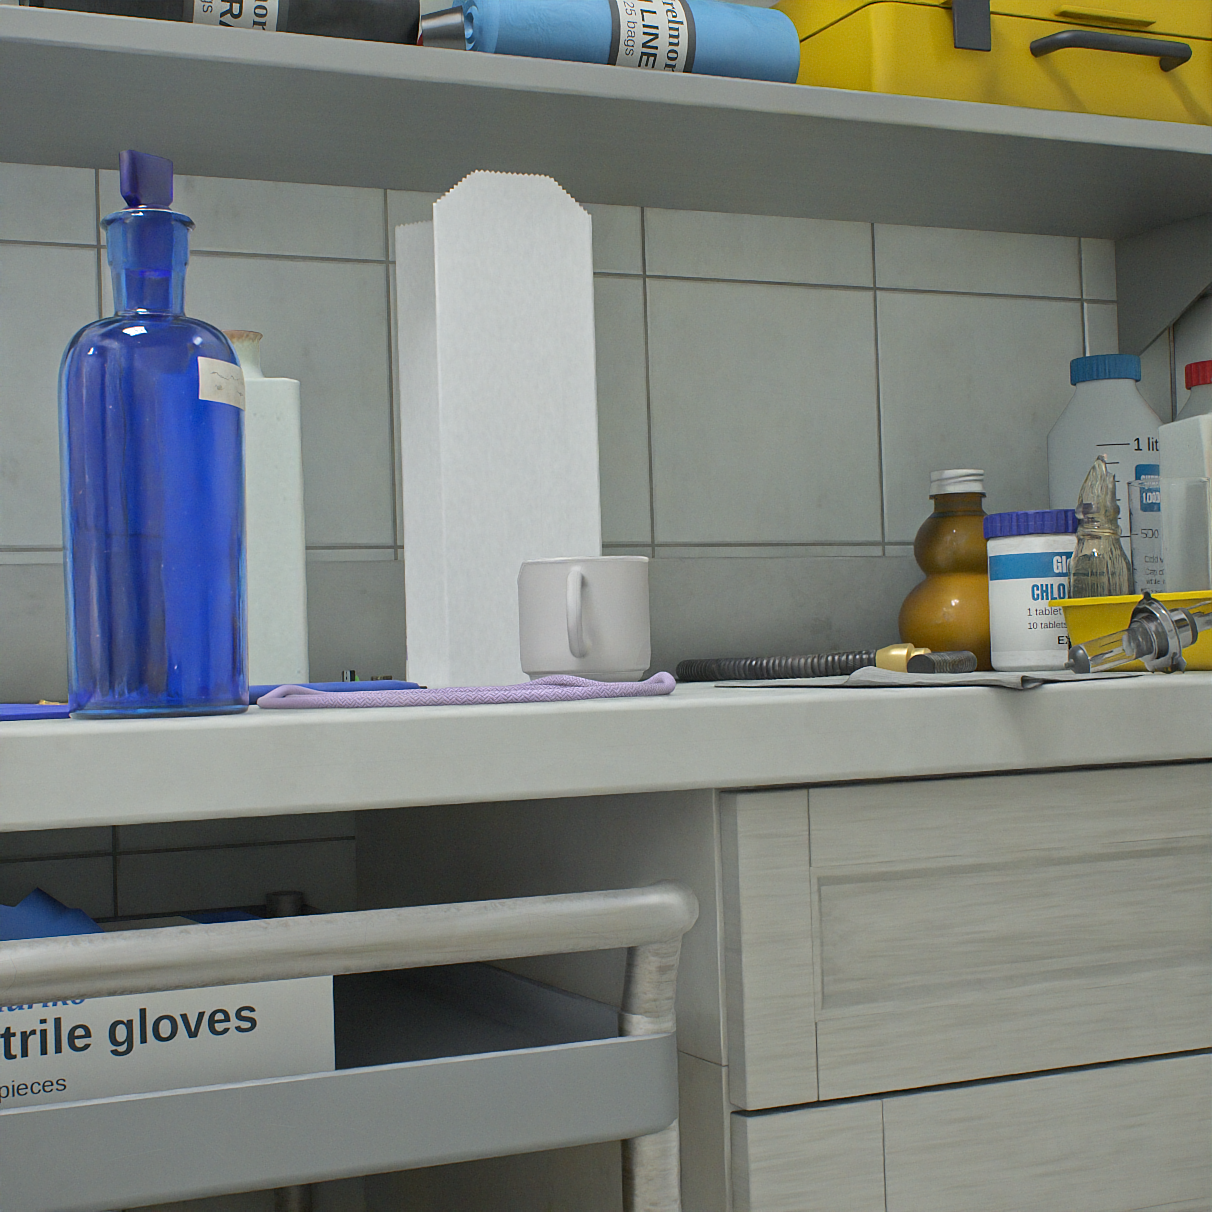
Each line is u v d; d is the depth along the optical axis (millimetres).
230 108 1228
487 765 829
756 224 1579
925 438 1636
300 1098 792
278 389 1088
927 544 1494
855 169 1435
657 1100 856
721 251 1565
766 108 1275
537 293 1234
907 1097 951
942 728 921
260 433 1086
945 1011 961
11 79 1154
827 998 942
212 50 1130
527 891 1138
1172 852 1027
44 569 1327
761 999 921
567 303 1243
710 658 1526
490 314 1221
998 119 1347
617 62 1277
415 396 1255
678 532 1542
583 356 1247
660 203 1523
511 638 1219
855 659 1292
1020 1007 979
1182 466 1438
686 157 1385
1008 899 983
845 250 1611
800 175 1448
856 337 1613
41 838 1340
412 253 1257
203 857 1384
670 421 1542
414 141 1319
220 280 1402
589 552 1244
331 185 1438
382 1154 805
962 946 970
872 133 1336
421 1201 1305
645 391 1535
